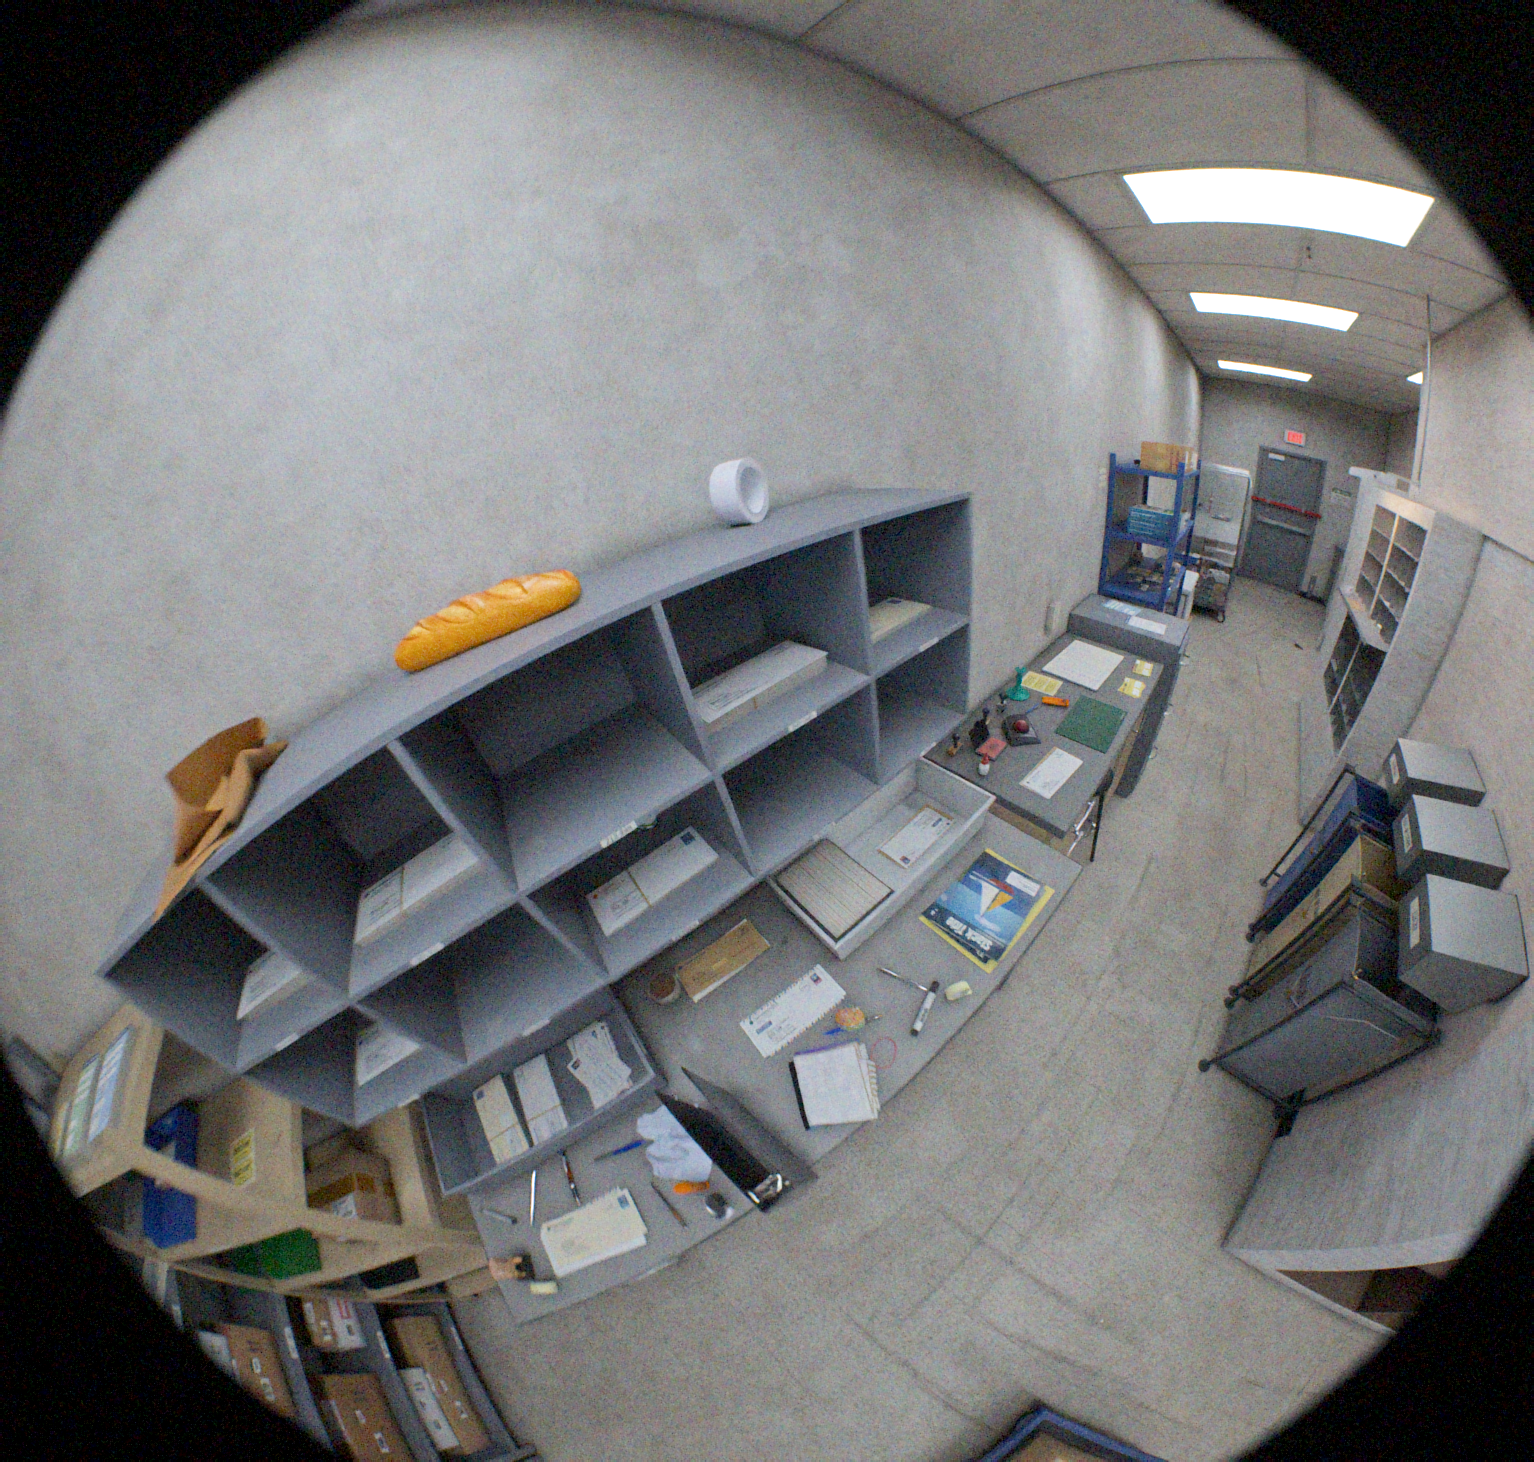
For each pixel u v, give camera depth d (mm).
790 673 681
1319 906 863
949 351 862
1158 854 1830
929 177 560
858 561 575
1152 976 1380
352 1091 393
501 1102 716
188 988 195
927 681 996
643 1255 474
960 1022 803
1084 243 985
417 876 464
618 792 564
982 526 1228
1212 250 726
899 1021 837
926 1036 796
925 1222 914
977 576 1310
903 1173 1077
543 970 607
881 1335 597
